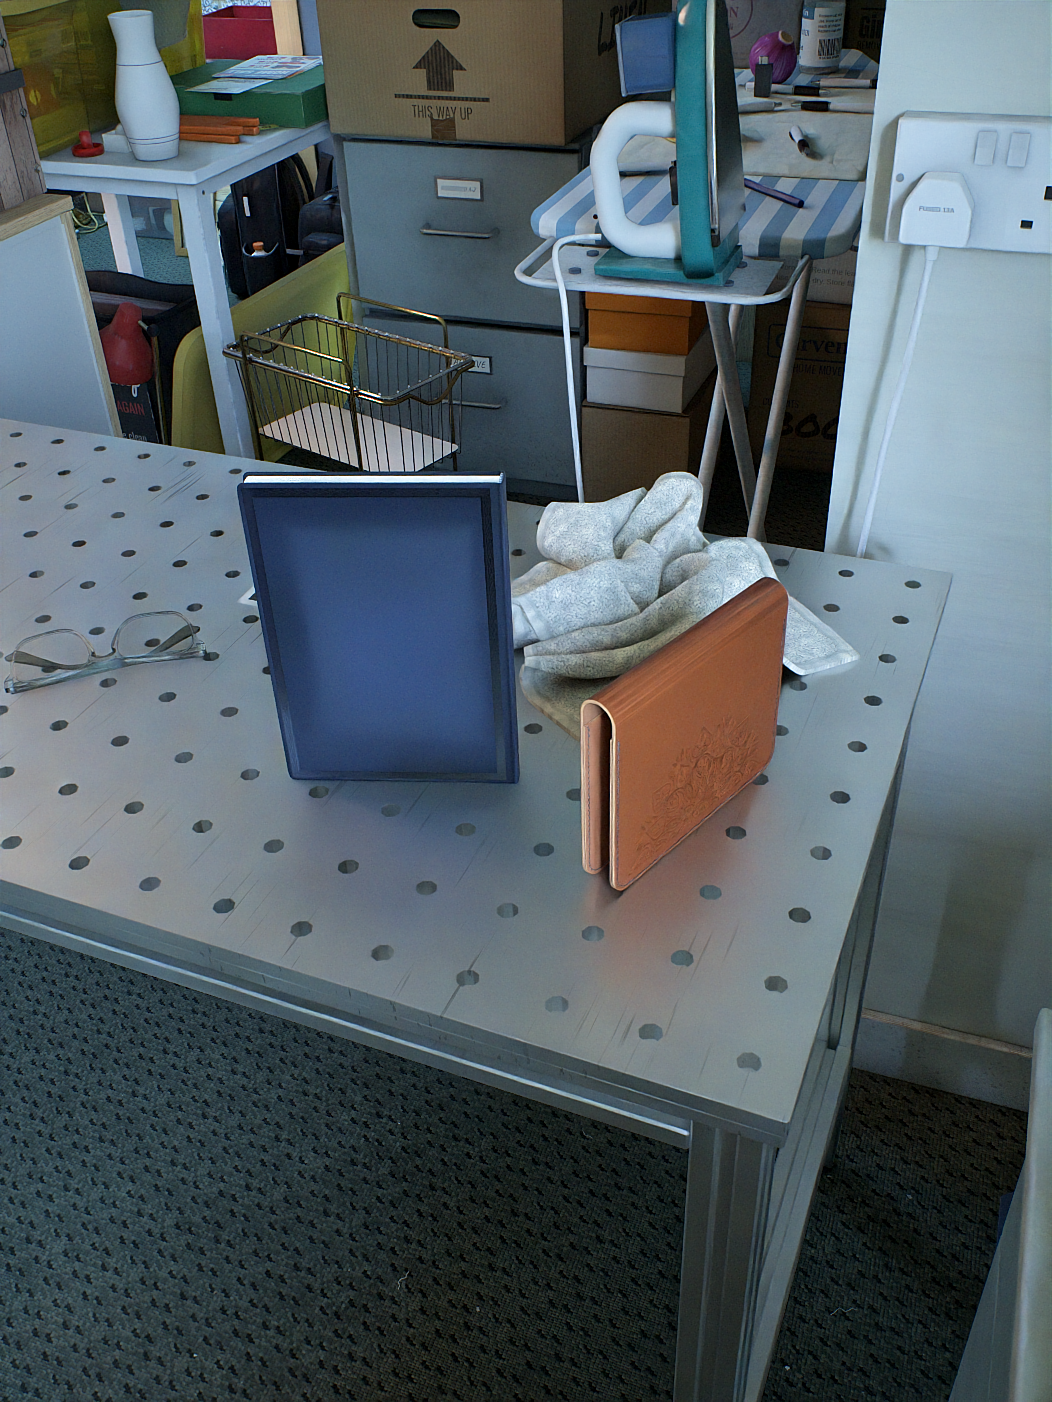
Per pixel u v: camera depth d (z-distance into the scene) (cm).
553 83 221.1
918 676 90.6
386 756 82.0
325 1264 135.7
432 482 70.7
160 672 94.3
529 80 222.3
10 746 87.7
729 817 79.4
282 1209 141.1
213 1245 137.9
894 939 141.5
